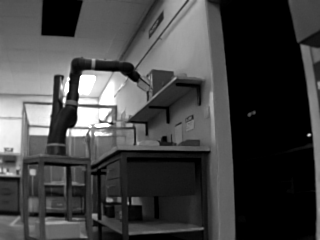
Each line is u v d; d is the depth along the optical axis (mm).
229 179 2648
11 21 4521
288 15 4609
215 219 2619
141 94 4846
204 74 2942
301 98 6196
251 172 4314
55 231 2182
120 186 2599
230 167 2670
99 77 7212
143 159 2693
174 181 2737
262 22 4877
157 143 2792
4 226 4633
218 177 2631
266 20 4807
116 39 5427
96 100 8679
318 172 1591
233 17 4732
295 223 3429
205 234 2657
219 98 2756
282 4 4312
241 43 5630
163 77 3547
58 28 4887
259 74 7232
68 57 6052
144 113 4032
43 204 2107
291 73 6490
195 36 3139
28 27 4776
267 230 3958
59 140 2364
